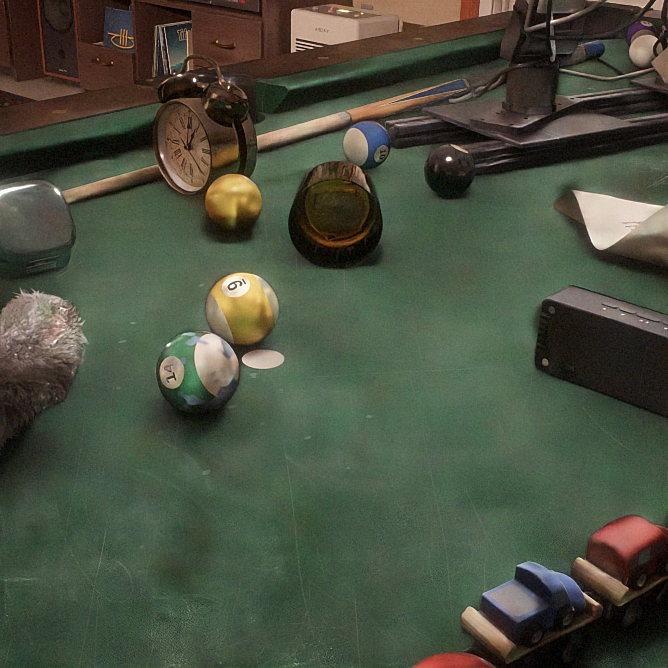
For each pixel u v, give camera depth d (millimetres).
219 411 726
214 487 643
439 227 1074
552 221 1099
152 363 788
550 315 769
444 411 734
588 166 1285
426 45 1749
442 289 929
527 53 1282
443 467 669
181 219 1077
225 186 1017
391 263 982
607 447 696
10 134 1194
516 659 481
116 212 1092
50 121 1250
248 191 1020
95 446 681
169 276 941
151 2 4202
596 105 1491
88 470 656
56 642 518
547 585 489
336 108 1521
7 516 611
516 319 875
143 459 669
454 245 1029
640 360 730
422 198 1158
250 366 787
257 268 963
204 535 599
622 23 2146
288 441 693
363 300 903
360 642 523
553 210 1132
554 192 1189
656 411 735
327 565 577
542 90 1313
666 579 538
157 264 966
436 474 661
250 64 1578
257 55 3886
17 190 917
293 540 597
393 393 755
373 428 710
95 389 750
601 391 760
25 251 904
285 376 775
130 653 512
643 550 522
